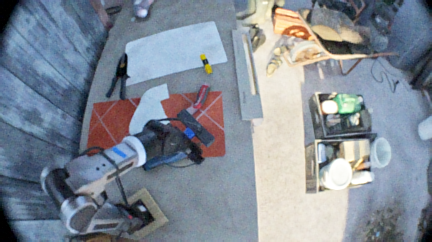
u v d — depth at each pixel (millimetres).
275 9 2005
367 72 1787
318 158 1266
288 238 1233
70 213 156
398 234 1076
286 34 1917
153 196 578
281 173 1428
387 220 1168
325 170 1162
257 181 1412
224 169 611
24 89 366
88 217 192
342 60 1831
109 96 701
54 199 161
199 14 871
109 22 943
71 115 675
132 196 559
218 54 763
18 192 294
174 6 909
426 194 1179
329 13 1262
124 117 675
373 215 1218
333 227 1232
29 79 388
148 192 578
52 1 408
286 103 1634
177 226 543
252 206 566
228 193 583
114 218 332
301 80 1719
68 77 637
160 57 766
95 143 638
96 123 668
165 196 579
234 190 586
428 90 1654
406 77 1807
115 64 772
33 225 313
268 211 1325
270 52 1834
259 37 1775
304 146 1498
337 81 1724
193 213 560
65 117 628
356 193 1322
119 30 862
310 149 1379
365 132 1339
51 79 519
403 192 1252
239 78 713
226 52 772
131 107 689
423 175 1279
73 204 165
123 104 694
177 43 791
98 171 229
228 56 764
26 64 360
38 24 373
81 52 718
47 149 491
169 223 546
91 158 240
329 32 1256
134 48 794
